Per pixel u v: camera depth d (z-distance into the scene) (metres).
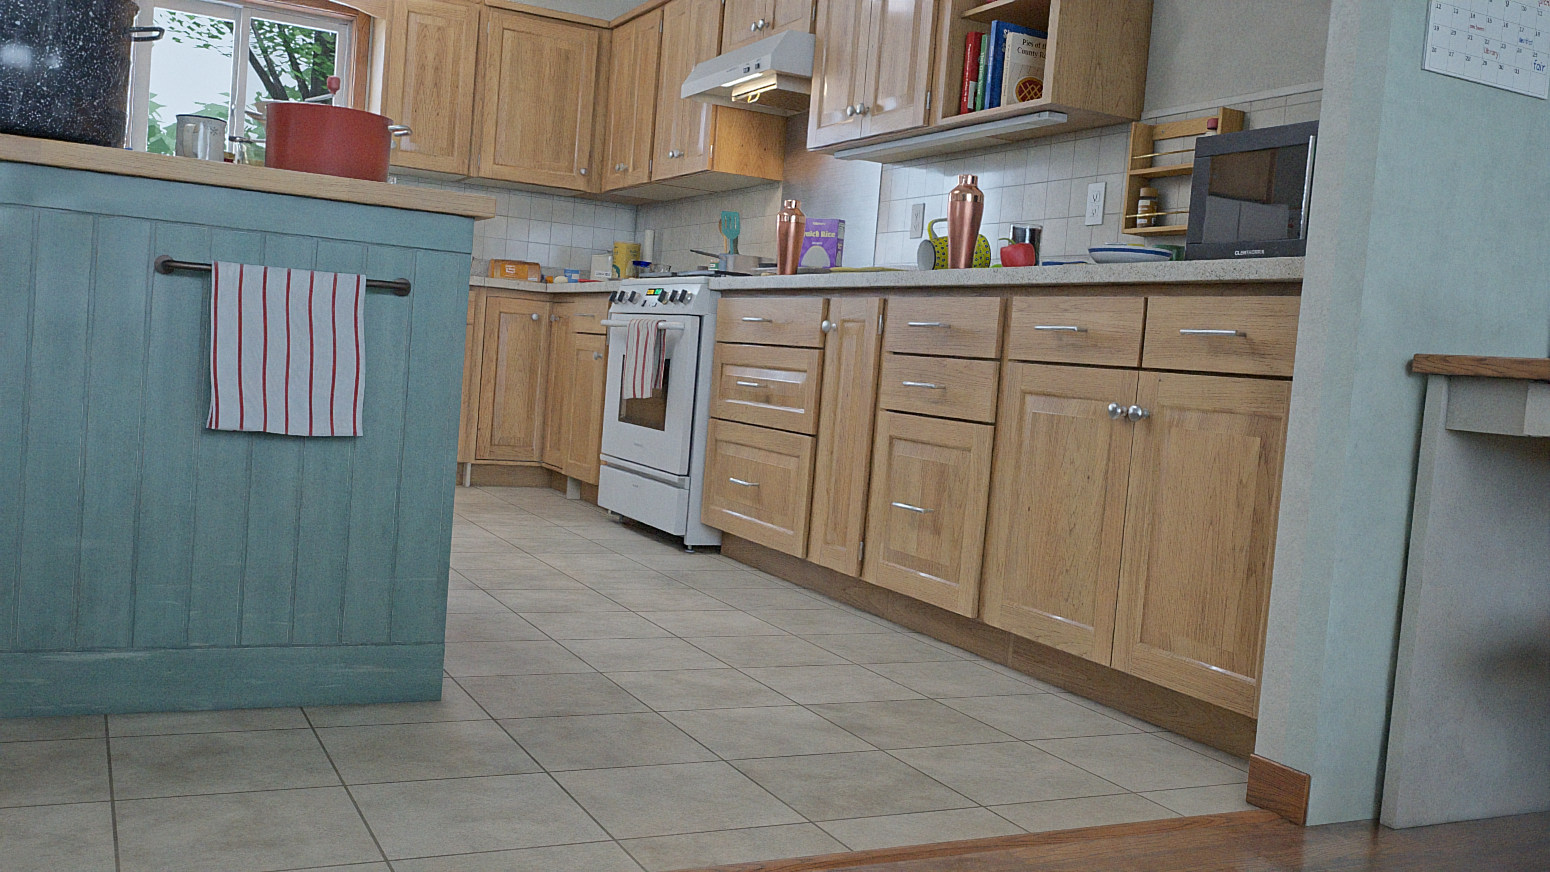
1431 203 2.201
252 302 2.247
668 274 4.933
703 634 3.299
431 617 2.496
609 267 6.564
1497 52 2.227
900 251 4.664
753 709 2.637
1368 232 2.144
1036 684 3.054
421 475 2.465
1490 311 2.287
